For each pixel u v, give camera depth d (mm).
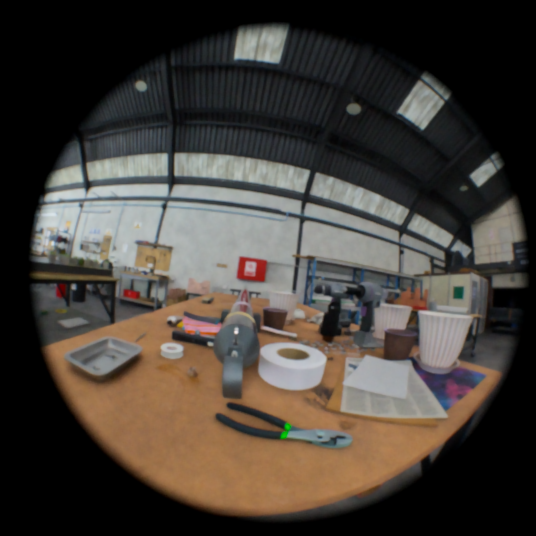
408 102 2337
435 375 308
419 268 6261
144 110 2704
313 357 369
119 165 3799
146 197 4286
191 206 4656
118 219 4121
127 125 2944
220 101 3019
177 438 130
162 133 3533
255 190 4942
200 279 4628
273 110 3383
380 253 5807
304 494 81
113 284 1575
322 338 722
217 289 4707
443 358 308
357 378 347
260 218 5035
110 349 258
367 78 2129
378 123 3235
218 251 4763
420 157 3770
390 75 1855
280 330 743
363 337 488
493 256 4309
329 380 350
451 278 4257
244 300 731
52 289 2236
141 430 117
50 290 2106
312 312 1573
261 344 569
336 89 2613
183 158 4231
